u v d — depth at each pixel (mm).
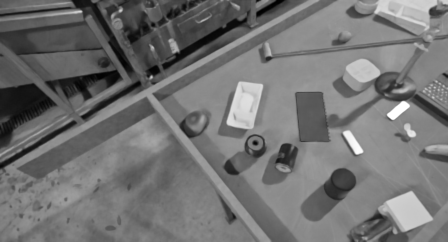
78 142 1087
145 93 1129
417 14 1283
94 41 1711
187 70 1175
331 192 867
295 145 1014
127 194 1726
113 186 1764
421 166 927
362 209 873
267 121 1081
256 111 1062
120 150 1902
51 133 2039
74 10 1467
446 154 921
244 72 1229
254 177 964
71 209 1710
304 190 923
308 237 845
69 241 1607
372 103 1077
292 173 958
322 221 865
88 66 1764
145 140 1925
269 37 1318
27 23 1356
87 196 1745
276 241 848
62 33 1562
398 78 1061
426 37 889
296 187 931
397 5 1316
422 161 935
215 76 1234
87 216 1676
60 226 1660
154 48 1945
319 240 838
